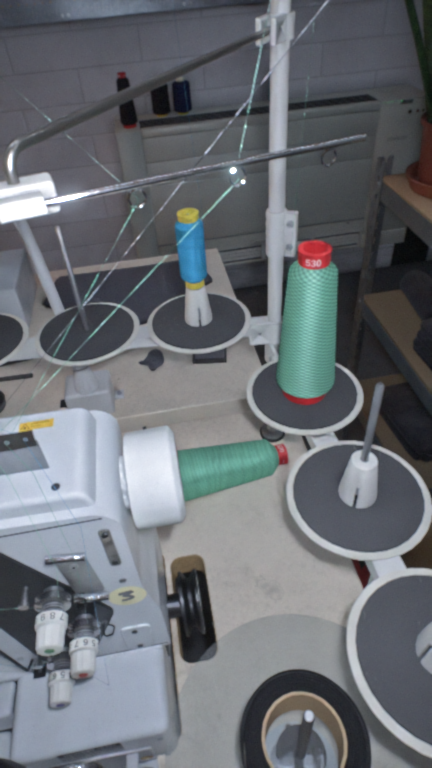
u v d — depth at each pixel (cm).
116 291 105.7
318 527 42.0
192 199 194.4
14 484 31.7
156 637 44.7
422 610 36.4
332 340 47.8
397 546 40.4
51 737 41.1
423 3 86.1
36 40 169.9
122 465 36.1
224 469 64.1
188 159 184.6
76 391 76.7
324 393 51.2
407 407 133.0
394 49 189.9
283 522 63.6
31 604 36.7
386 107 184.0
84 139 192.2
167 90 180.9
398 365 114.3
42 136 22.0
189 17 172.9
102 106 24.9
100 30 171.1
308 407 52.4
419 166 101.3
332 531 41.6
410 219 98.9
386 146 193.4
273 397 53.8
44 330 60.3
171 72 29.4
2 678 44.6
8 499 30.8
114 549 34.0
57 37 170.3
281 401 53.3
